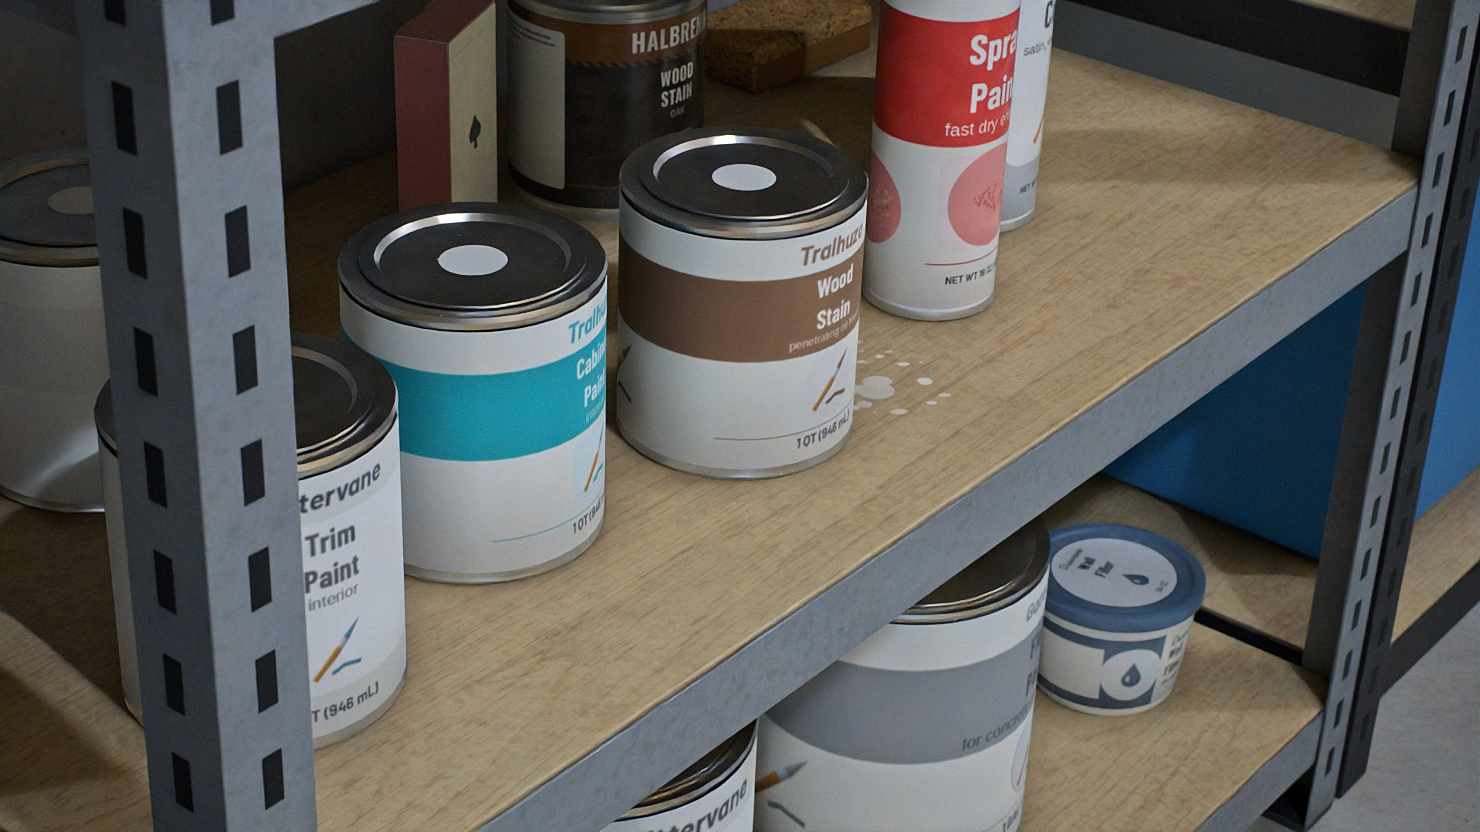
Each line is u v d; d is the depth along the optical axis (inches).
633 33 52.49
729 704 41.30
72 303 41.70
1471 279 68.12
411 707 39.29
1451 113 57.57
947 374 49.13
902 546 44.14
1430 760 69.73
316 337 39.16
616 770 39.27
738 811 50.60
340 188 55.38
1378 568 64.55
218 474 30.00
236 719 31.72
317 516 36.41
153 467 30.27
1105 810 60.97
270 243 29.40
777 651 41.95
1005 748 57.51
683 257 43.57
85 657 40.11
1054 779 61.93
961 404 48.13
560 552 42.67
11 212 42.66
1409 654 68.90
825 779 57.02
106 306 29.67
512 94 54.42
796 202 44.13
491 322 39.92
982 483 45.83
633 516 44.29
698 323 44.04
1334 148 59.23
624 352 45.72
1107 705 63.95
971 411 47.92
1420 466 64.10
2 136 49.48
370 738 38.58
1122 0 63.21
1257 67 65.34
